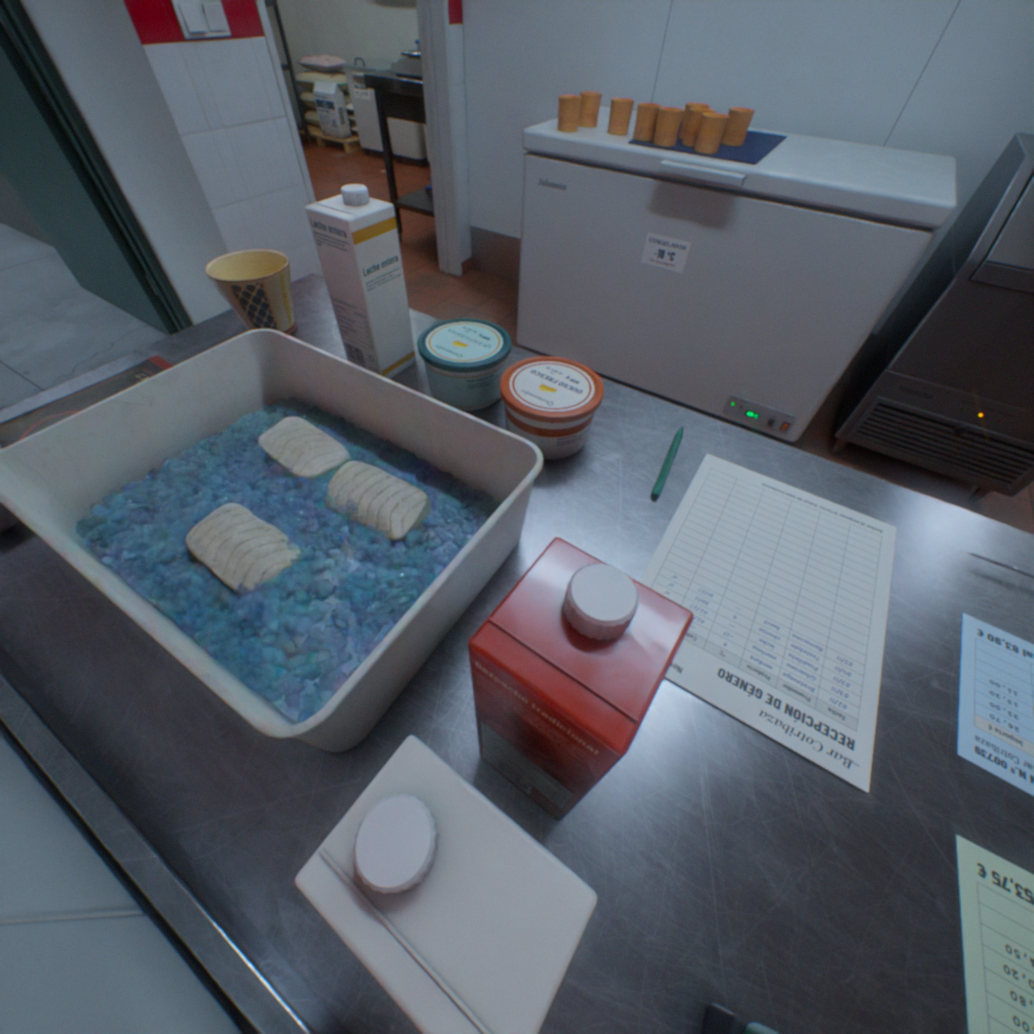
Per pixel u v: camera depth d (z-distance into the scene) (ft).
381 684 1.035
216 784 1.062
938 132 5.073
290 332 2.352
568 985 0.866
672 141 4.782
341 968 0.872
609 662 0.587
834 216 4.324
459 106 7.449
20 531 1.511
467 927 0.517
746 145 4.958
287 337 1.659
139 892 0.893
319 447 1.544
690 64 5.797
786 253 4.704
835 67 5.174
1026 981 0.884
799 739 1.150
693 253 5.163
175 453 1.619
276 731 0.807
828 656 1.294
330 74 14.749
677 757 1.124
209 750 1.107
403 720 1.163
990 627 1.375
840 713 1.193
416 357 2.252
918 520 1.648
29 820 0.836
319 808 1.037
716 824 1.037
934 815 1.060
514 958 0.502
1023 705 1.227
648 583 1.434
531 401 1.647
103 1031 0.572
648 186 4.983
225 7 4.499
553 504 1.651
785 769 1.114
